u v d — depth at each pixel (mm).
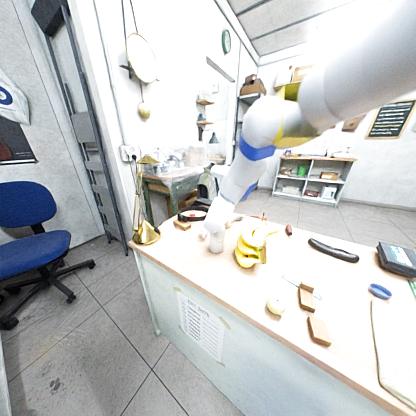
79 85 1111
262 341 382
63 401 698
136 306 1102
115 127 1066
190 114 1681
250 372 472
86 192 1705
